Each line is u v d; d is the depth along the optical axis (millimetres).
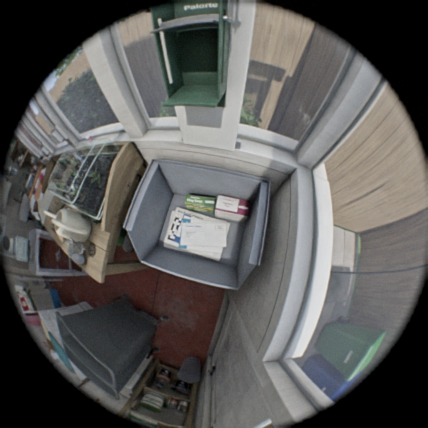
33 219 885
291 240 302
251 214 560
